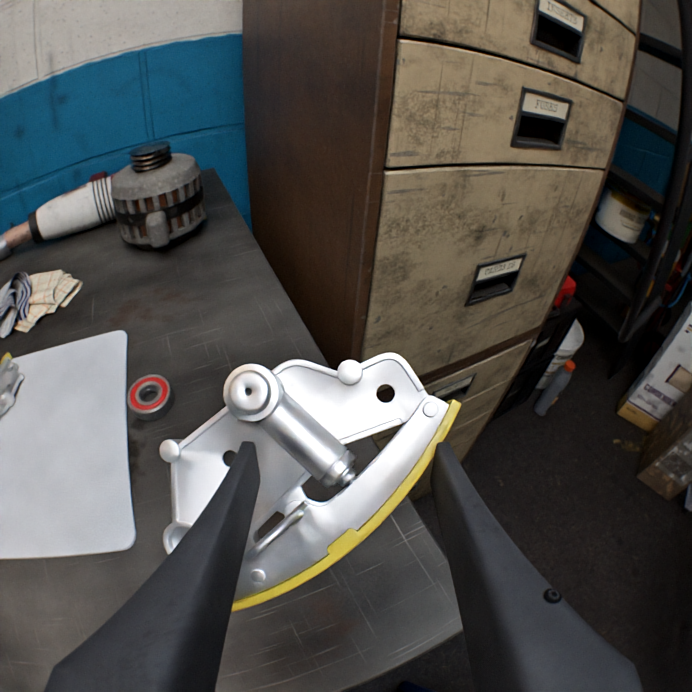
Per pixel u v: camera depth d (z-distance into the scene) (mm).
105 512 259
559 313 982
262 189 593
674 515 955
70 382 350
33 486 260
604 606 775
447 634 212
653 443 1111
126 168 489
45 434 301
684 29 229
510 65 255
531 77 270
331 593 237
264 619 219
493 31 225
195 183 504
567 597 827
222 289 471
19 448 284
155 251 532
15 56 390
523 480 1138
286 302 458
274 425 103
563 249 498
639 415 1244
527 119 331
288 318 439
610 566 874
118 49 516
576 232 484
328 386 110
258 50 428
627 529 959
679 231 747
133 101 614
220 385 367
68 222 530
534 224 424
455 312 473
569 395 1396
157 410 326
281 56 366
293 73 352
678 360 1018
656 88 1186
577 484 1112
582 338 1277
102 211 555
